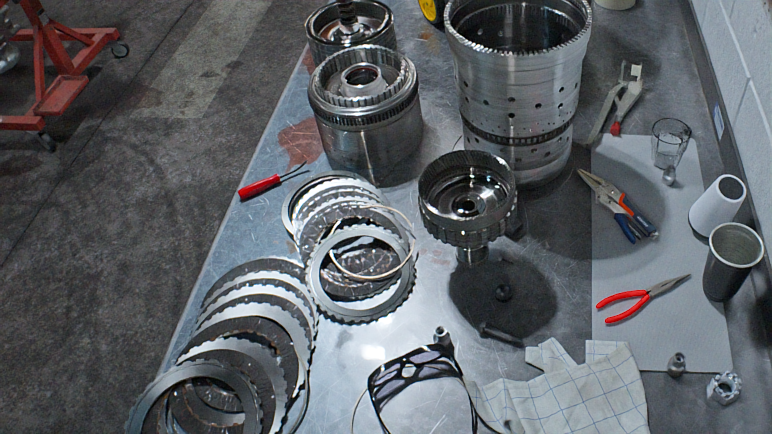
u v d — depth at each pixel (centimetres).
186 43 329.2
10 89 300.4
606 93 157.3
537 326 110.0
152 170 259.3
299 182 134.2
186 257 226.7
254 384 100.0
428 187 111.2
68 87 272.3
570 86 118.1
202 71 310.6
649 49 171.5
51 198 245.9
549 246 122.1
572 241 123.8
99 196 247.6
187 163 262.7
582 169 138.1
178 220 239.6
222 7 356.0
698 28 166.3
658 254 121.1
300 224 121.7
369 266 118.2
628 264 119.4
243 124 281.4
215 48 325.5
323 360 104.2
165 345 199.6
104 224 236.8
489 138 123.0
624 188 133.6
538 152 125.6
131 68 313.0
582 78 161.6
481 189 114.2
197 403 96.4
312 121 148.5
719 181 115.2
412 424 96.5
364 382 101.5
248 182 133.9
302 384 100.8
